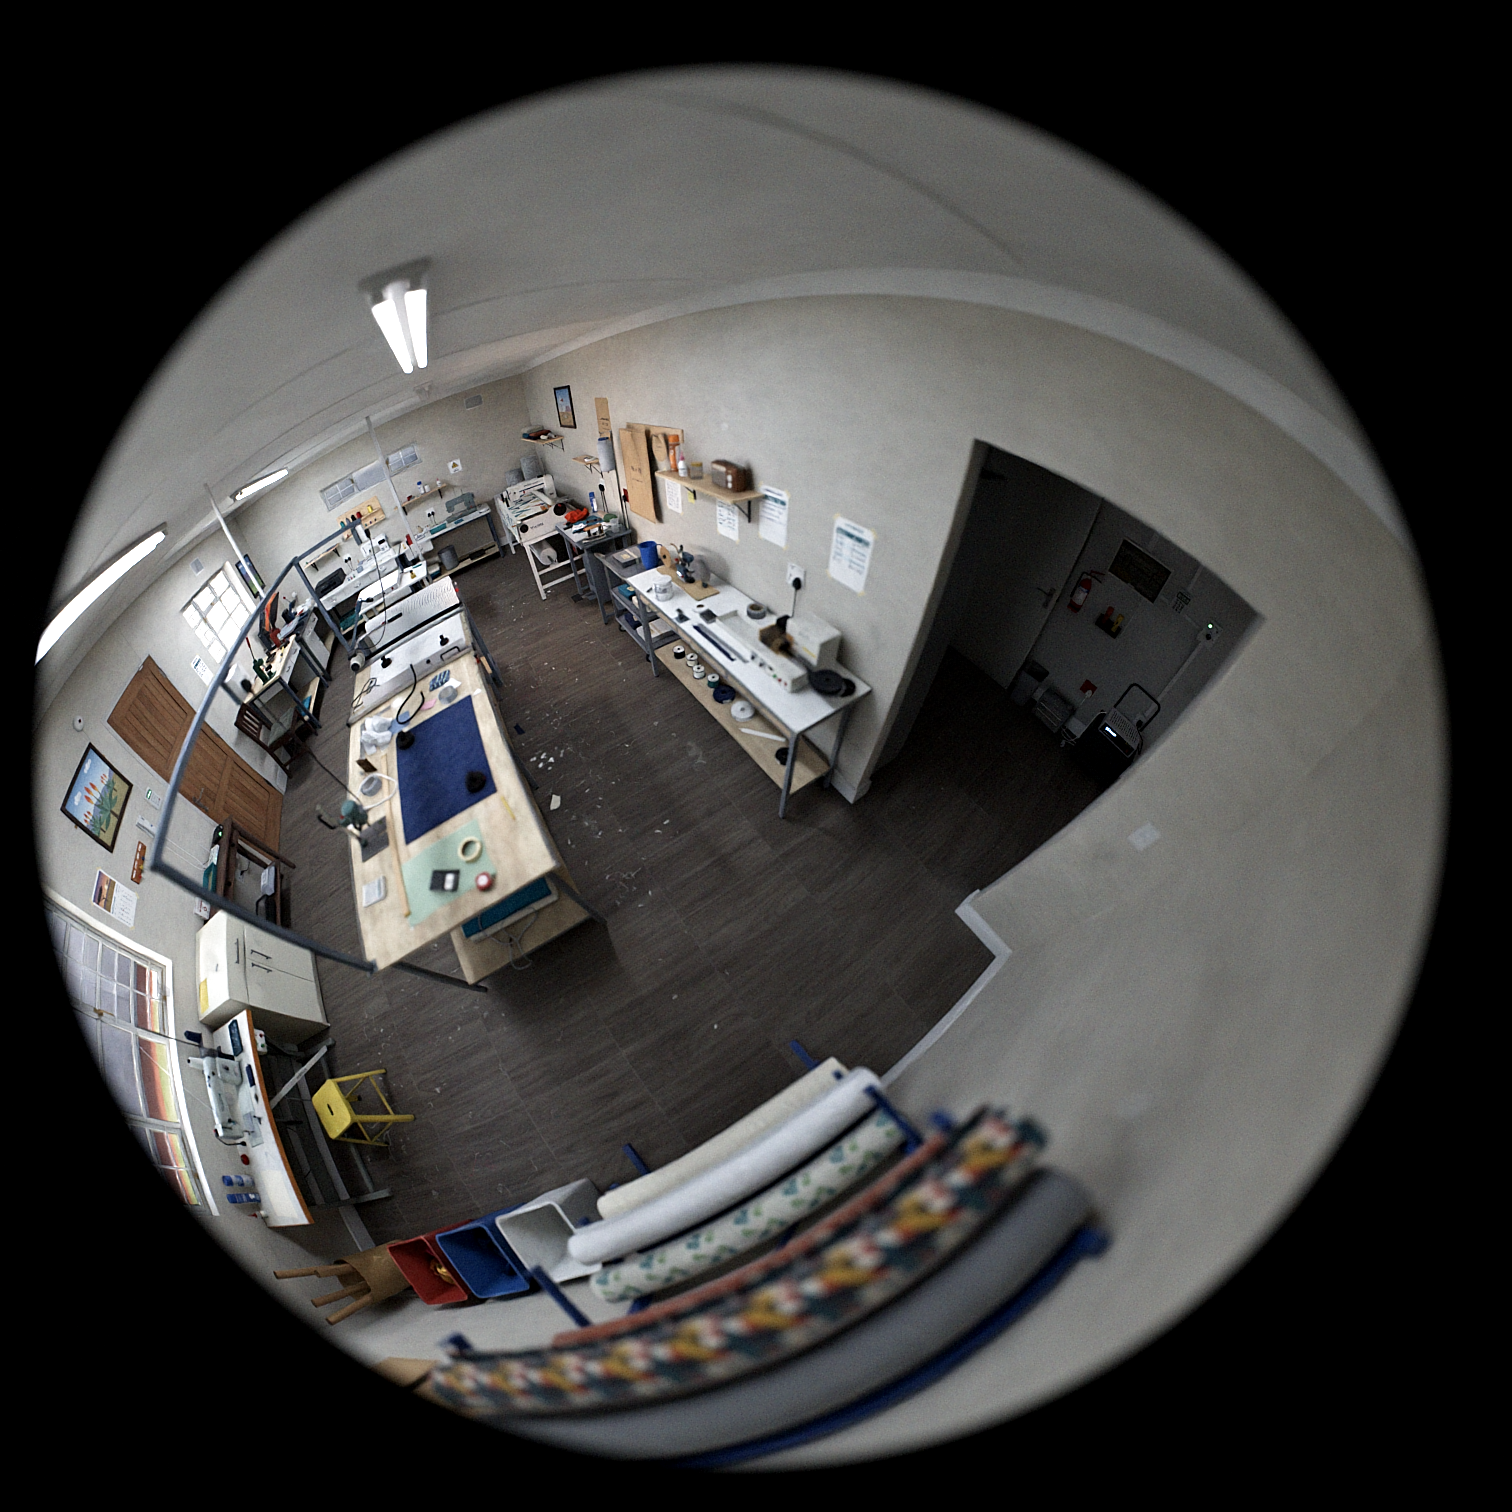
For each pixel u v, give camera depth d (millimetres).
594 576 3260
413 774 1623
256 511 2144
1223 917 513
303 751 2649
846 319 843
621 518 3284
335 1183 805
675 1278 557
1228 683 571
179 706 1226
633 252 489
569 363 2383
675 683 3196
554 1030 1753
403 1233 790
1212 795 706
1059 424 630
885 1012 1828
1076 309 346
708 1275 630
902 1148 830
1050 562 2270
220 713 1773
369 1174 979
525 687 3217
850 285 714
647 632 2865
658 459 2161
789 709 1808
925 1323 154
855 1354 136
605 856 2354
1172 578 1618
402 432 3011
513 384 3471
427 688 1989
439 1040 1626
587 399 2528
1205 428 312
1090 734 2475
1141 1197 185
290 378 327
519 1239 813
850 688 1857
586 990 1895
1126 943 892
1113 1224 180
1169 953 644
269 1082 875
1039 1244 196
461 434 3575
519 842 1449
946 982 1894
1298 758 414
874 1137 838
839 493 1408
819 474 1422
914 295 629
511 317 859
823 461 1364
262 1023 1048
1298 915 266
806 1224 745
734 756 2780
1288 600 330
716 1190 762
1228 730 610
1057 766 2727
